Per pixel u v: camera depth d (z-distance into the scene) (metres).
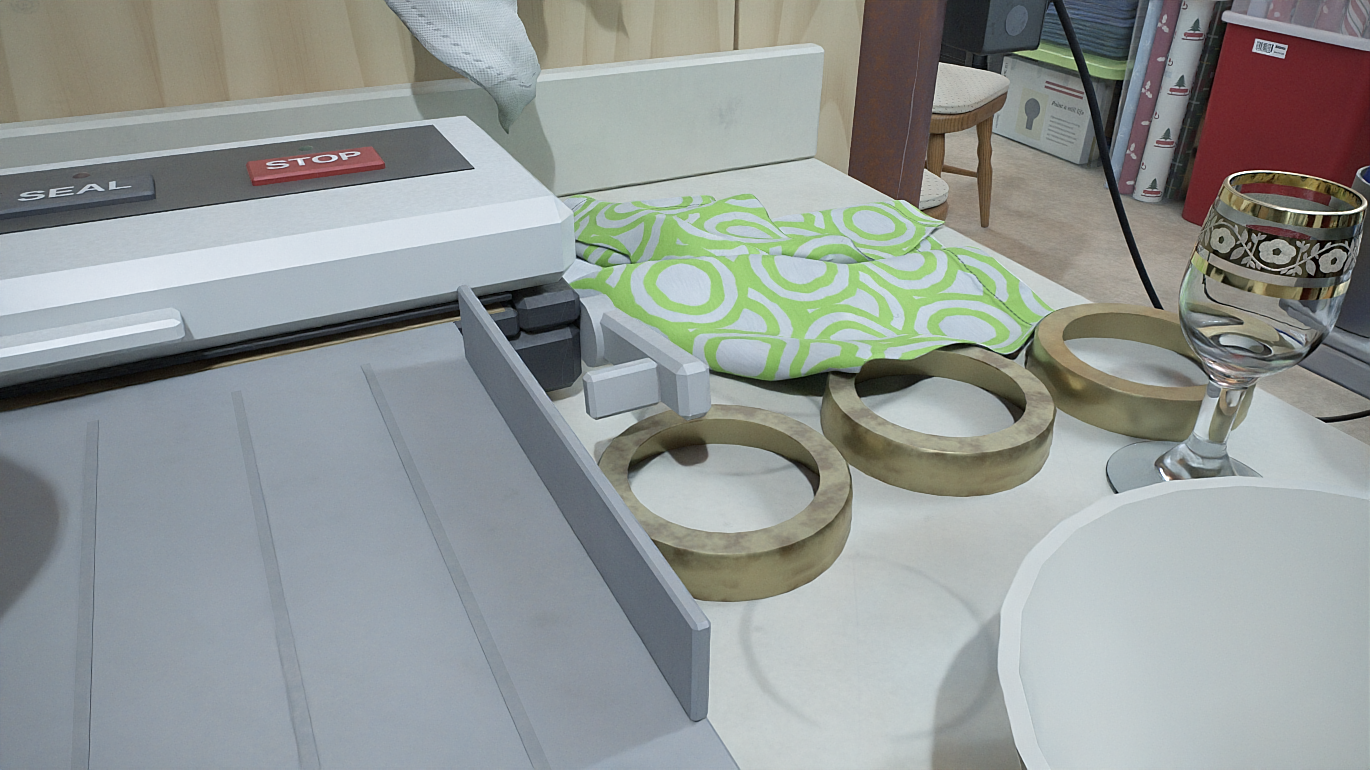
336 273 0.322
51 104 0.475
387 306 0.337
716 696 0.267
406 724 0.198
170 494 0.262
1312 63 2.593
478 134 0.416
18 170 0.369
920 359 0.415
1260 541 0.242
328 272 0.320
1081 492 0.349
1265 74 2.716
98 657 0.212
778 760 0.249
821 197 0.608
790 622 0.291
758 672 0.274
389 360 0.326
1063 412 0.395
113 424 0.291
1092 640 0.232
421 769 0.189
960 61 3.938
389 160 0.382
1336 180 2.635
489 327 0.289
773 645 0.283
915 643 0.285
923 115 0.743
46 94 0.472
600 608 0.227
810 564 0.302
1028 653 0.202
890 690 0.269
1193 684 0.241
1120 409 0.377
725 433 0.369
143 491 0.263
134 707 0.201
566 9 0.568
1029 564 0.213
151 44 0.482
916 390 0.408
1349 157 2.602
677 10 0.599
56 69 0.469
